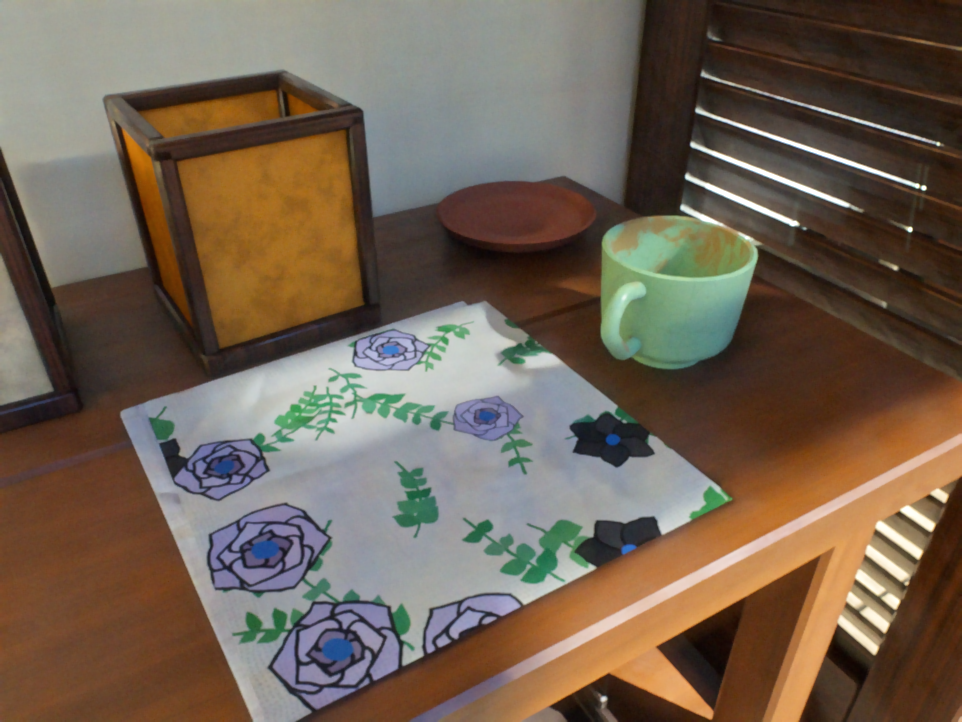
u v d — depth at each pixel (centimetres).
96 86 51.2
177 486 35.1
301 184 40.8
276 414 39.5
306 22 55.9
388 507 33.8
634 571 31.0
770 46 61.1
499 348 44.6
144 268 54.2
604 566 31.2
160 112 44.6
